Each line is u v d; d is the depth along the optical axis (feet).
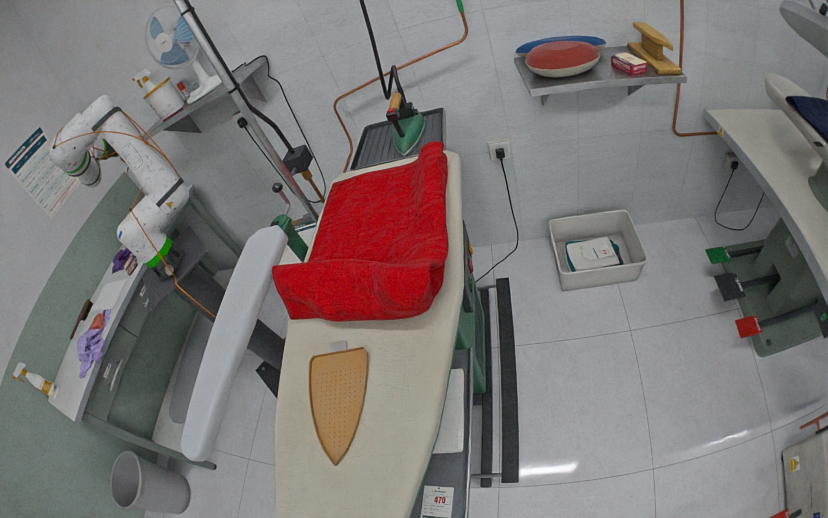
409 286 1.817
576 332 4.610
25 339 3.099
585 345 4.439
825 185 1.732
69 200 4.172
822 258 1.606
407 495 1.466
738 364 3.235
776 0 1.704
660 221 5.156
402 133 3.378
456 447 2.535
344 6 3.239
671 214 4.987
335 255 2.679
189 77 3.932
